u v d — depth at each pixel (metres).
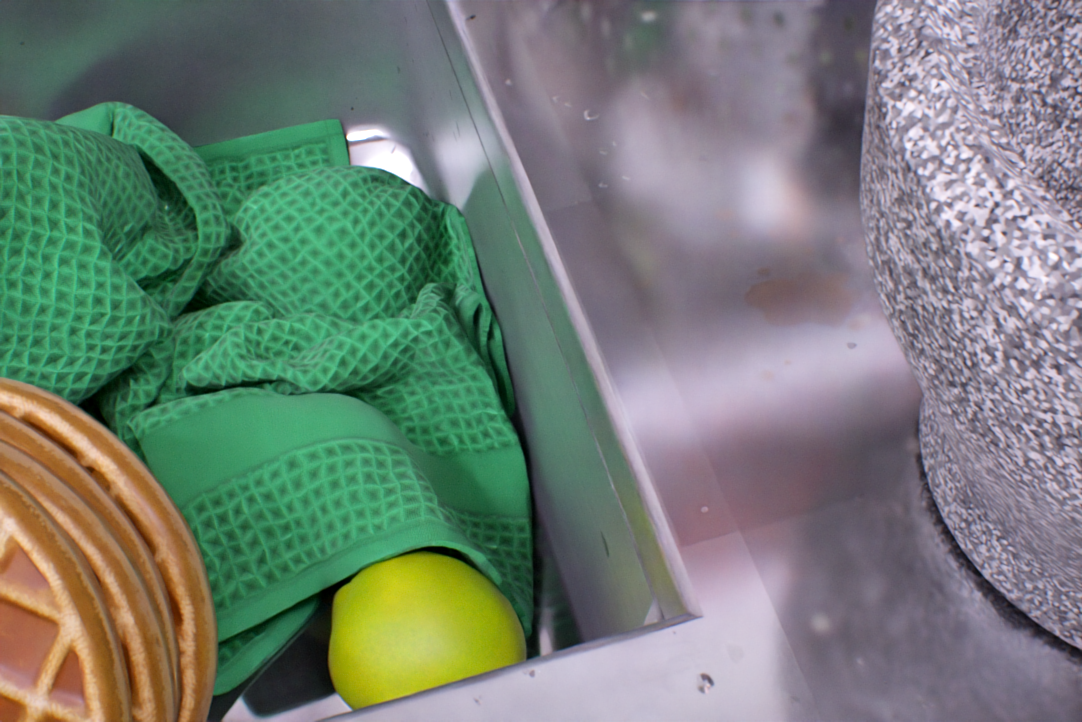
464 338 0.546
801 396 0.354
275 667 0.523
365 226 0.570
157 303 0.592
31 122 0.497
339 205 0.572
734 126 0.417
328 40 0.654
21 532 0.365
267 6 0.631
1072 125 0.314
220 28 0.633
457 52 0.466
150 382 0.548
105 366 0.520
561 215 0.399
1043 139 0.311
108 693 0.369
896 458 0.340
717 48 0.440
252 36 0.642
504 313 0.536
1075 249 0.202
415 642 0.456
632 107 0.426
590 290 0.381
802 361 0.360
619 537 0.391
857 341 0.363
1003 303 0.212
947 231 0.218
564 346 0.400
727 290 0.377
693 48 0.441
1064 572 0.284
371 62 0.666
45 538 0.368
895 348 0.361
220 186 0.627
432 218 0.592
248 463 0.499
